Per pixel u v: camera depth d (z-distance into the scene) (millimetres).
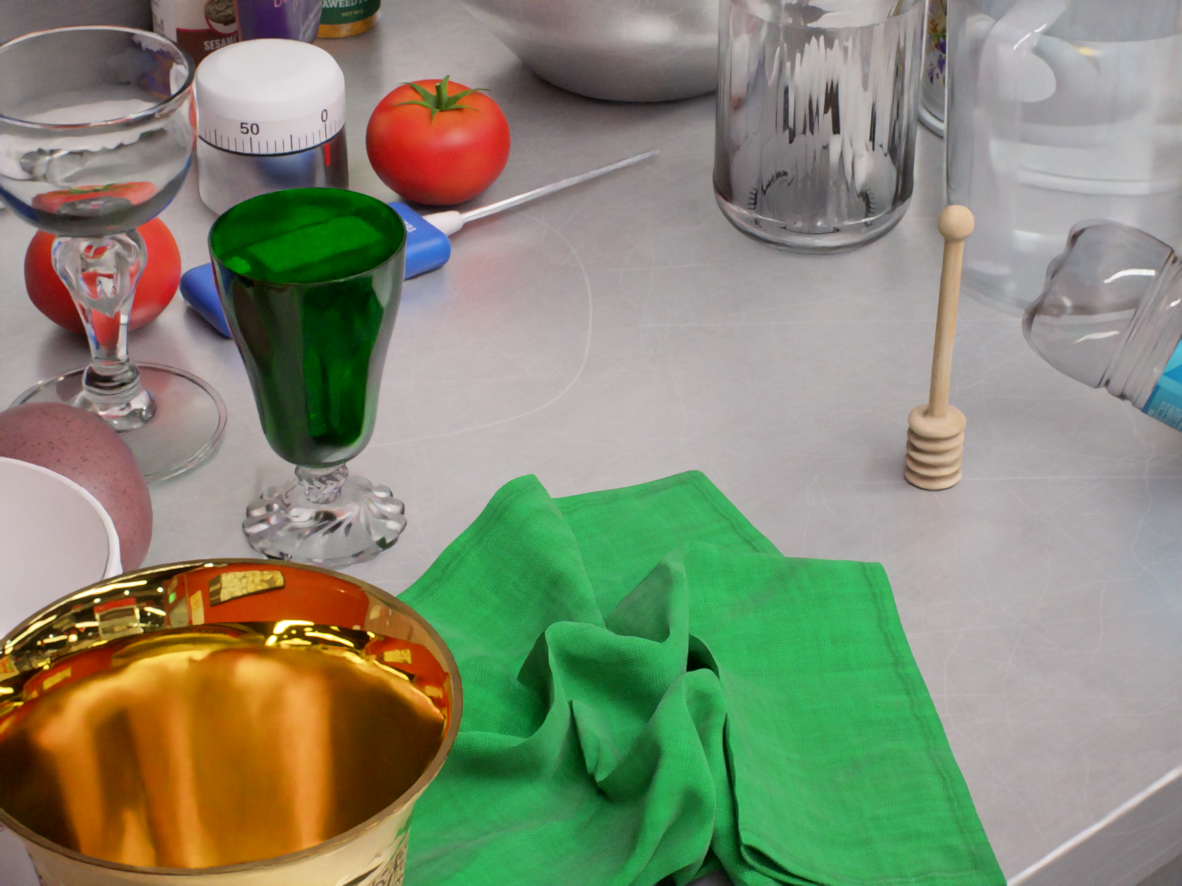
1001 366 1115
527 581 971
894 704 943
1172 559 1011
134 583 773
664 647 912
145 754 786
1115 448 1068
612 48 1234
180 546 1017
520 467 1058
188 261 1180
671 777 854
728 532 1021
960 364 1116
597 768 888
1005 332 1135
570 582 962
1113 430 1078
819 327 1138
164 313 1146
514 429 1078
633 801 882
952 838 890
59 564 888
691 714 888
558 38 1237
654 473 1055
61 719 761
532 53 1268
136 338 1131
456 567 981
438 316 1144
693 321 1142
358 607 769
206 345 1126
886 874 876
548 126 1277
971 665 962
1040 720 939
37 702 753
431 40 1347
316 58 1195
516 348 1125
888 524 1029
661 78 1264
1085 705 945
